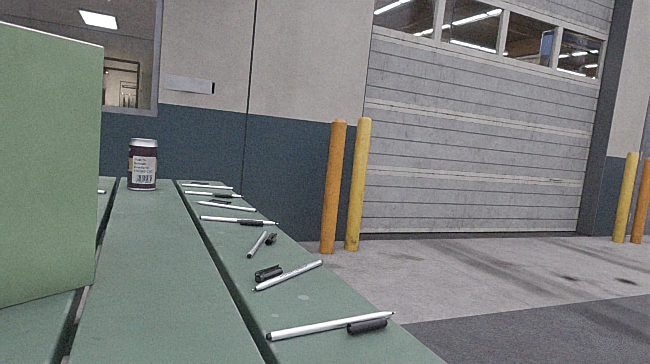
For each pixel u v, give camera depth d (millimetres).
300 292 459
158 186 1069
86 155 397
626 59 4844
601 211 5052
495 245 4017
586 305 2600
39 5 7472
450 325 2099
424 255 3382
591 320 2361
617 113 4915
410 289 2558
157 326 351
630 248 4560
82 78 384
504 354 1855
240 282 470
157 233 634
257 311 400
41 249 374
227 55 2962
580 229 5168
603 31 4931
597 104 5052
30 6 7619
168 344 325
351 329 365
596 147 5037
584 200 5140
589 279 3184
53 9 7667
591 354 1942
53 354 301
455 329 2059
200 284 452
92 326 340
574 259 3781
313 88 3270
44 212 372
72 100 379
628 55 4849
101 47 395
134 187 974
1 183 340
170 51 2803
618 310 2570
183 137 2915
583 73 15871
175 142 2898
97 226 640
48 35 354
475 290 2663
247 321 409
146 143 970
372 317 402
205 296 422
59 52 364
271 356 336
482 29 13934
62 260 392
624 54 4816
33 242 368
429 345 1866
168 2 2756
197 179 2995
